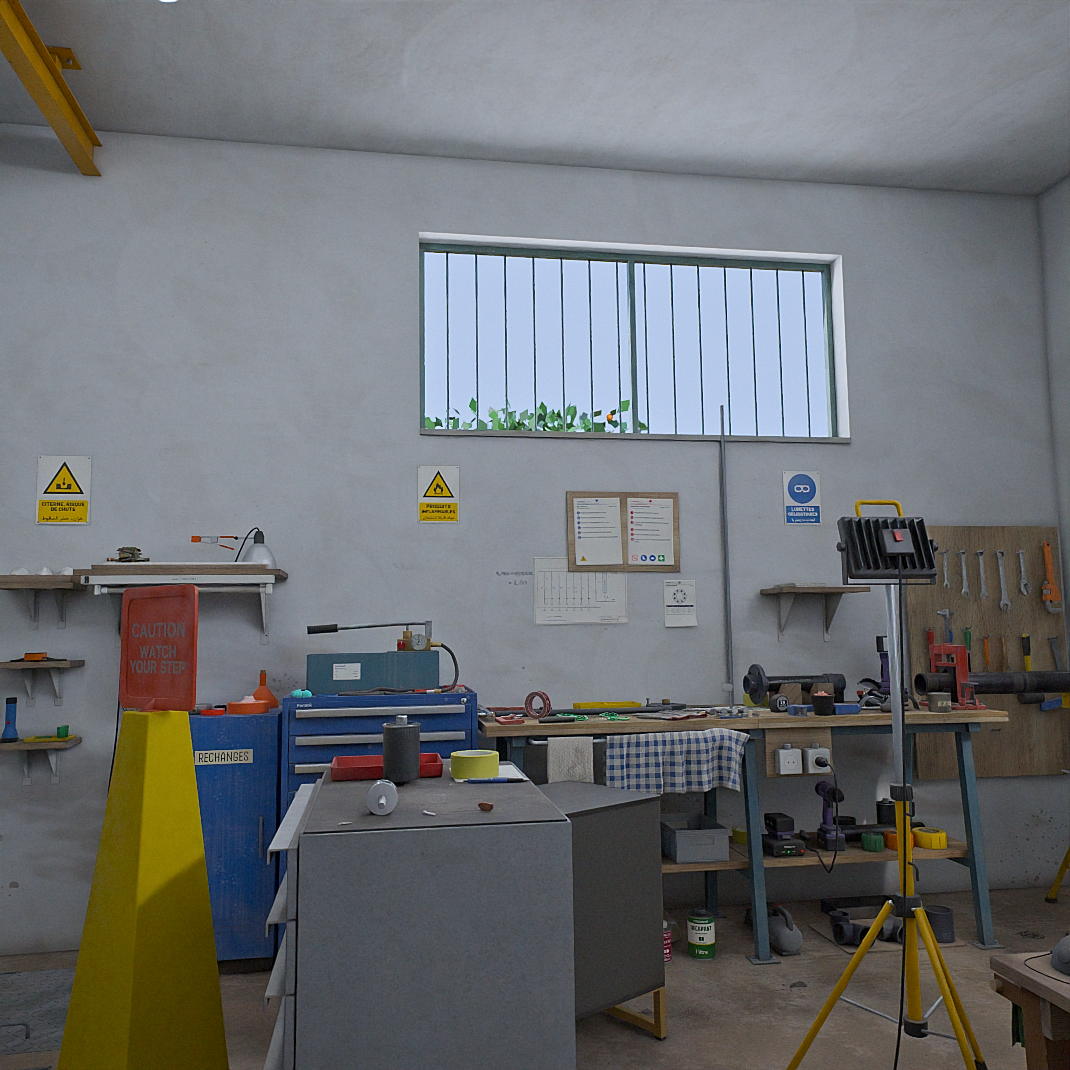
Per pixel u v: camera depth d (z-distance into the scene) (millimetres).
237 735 3290
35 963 3401
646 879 2691
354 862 1463
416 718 3243
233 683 3727
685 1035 2711
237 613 3756
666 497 4092
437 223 4060
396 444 3932
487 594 3930
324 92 3598
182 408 3803
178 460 3779
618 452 4089
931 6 3162
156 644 1905
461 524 3943
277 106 3690
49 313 3756
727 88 3608
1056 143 4076
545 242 4171
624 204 4213
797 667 4124
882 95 3678
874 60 3451
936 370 4386
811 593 4104
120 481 3735
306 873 1449
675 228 4242
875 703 3765
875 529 2408
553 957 1498
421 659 3513
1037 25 3277
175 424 3792
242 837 3259
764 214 4322
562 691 3941
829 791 3531
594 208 4187
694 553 4100
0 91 3585
